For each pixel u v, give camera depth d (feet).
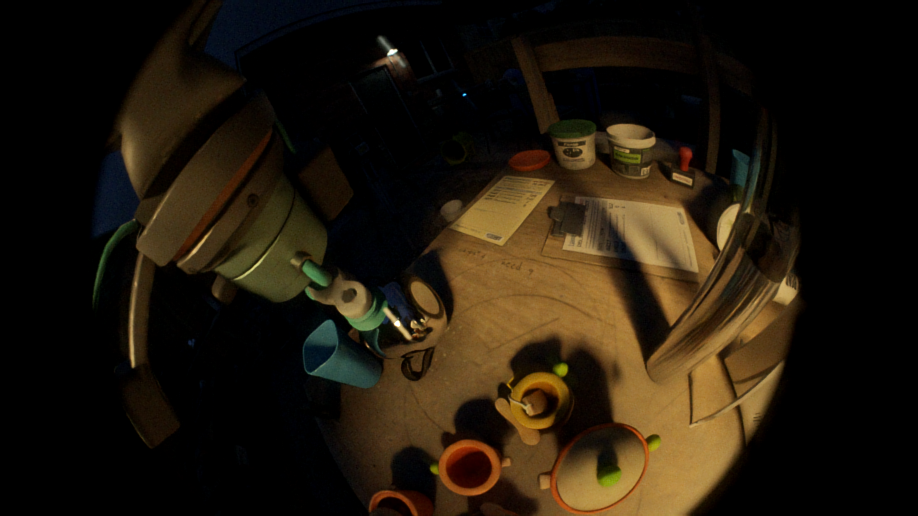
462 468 0.446
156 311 2.685
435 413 0.665
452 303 1.020
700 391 0.242
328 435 0.693
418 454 0.556
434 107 12.598
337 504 1.639
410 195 9.247
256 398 3.286
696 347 0.215
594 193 1.120
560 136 1.232
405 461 0.544
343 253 8.054
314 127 8.725
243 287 0.199
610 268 0.767
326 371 0.642
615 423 0.278
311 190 0.257
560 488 0.218
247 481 0.975
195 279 6.890
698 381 0.270
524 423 0.450
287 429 3.113
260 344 5.473
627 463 0.170
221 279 0.180
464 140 8.843
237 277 0.176
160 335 2.404
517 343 0.749
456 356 0.814
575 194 1.170
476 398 0.658
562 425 0.447
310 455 2.534
